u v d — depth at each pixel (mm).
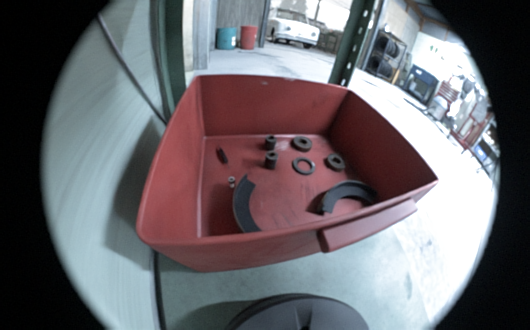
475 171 1036
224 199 250
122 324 56
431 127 1432
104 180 105
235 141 349
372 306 153
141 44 146
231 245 80
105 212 99
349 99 330
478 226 397
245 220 215
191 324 120
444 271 263
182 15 181
